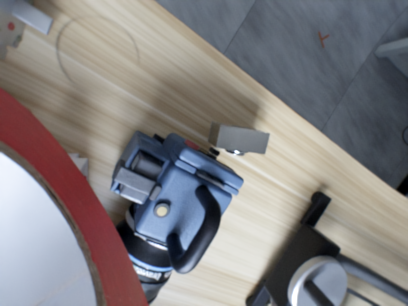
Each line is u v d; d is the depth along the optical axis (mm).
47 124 209
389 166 1693
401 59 1372
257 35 1177
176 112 242
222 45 1135
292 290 255
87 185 51
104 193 238
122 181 154
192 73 238
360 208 362
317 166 316
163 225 175
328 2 1255
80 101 213
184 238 183
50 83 203
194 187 176
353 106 1469
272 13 1175
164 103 236
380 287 325
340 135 1489
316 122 1409
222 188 184
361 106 1489
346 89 1422
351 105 1462
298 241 299
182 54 231
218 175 179
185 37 229
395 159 1694
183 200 175
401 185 1753
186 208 177
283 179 304
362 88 1458
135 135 205
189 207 178
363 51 1396
